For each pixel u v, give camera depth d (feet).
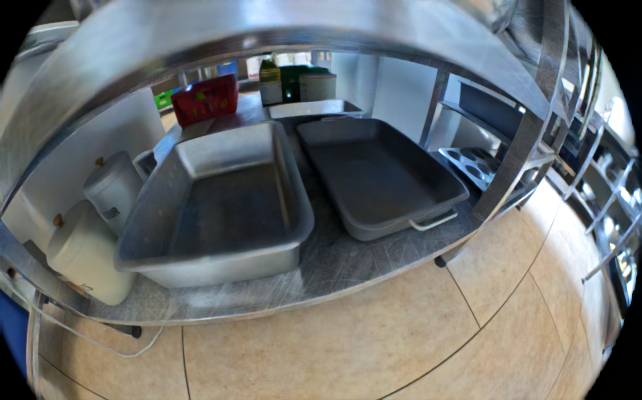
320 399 0.770
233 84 2.432
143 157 1.134
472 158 1.457
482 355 0.757
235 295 0.730
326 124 1.515
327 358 0.972
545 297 0.831
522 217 1.707
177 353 0.890
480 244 1.492
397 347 0.979
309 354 0.994
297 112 2.022
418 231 0.953
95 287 0.451
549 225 1.523
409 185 1.221
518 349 0.635
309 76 1.954
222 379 0.823
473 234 0.979
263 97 2.023
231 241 0.922
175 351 0.898
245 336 1.064
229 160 1.318
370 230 0.719
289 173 0.776
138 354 0.772
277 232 0.963
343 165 1.380
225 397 0.730
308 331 1.107
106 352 0.657
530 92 0.218
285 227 0.983
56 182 0.583
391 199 1.123
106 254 0.532
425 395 0.682
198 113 2.276
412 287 1.285
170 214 0.950
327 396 0.784
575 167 1.366
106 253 0.534
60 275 0.743
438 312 1.108
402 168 1.368
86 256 0.408
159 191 0.866
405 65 1.913
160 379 0.700
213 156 1.257
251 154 1.337
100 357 0.587
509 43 0.713
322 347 1.027
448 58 0.176
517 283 1.088
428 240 0.907
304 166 1.384
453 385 0.672
